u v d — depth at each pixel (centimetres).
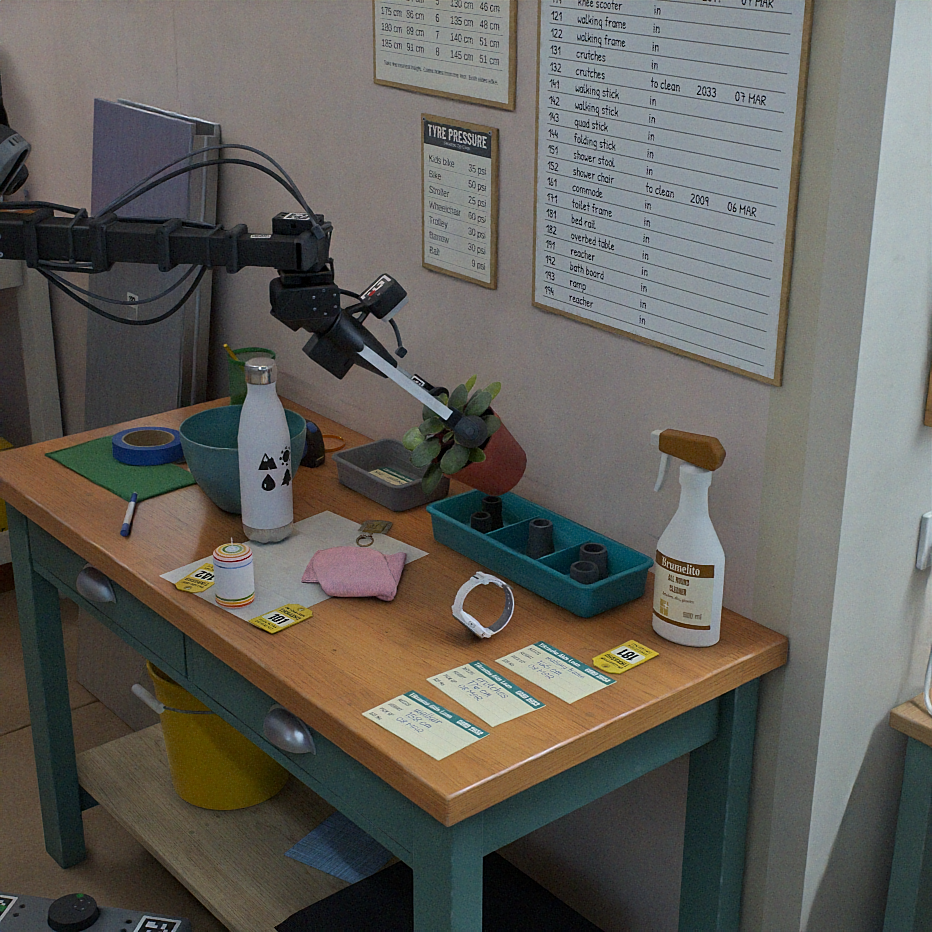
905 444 181.6
